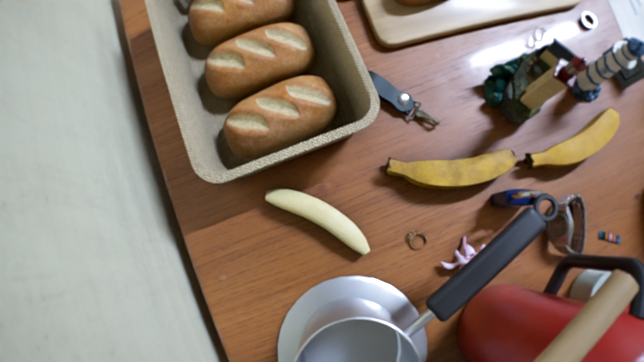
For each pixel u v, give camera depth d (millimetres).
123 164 388
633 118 449
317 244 428
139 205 393
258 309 417
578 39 465
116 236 322
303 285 421
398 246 427
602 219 431
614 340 203
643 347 189
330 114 412
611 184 437
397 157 441
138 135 457
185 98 389
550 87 359
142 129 478
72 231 259
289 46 405
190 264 474
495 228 430
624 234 428
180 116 371
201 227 430
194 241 428
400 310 412
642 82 457
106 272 285
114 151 377
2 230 188
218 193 435
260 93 403
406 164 418
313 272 423
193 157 365
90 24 407
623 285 152
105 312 262
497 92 440
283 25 410
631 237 427
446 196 435
